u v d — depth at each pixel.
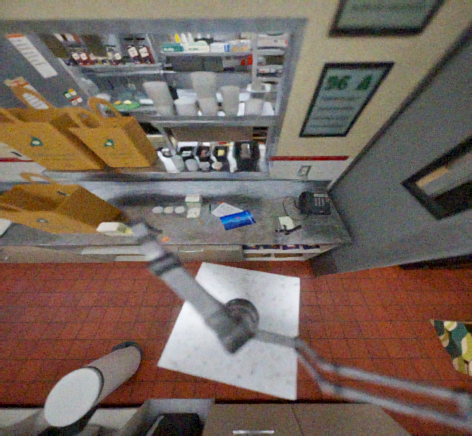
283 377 0.645
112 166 0.956
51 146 0.790
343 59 0.546
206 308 0.446
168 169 0.947
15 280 1.597
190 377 1.158
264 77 2.004
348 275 1.615
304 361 0.463
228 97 0.688
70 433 0.772
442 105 0.567
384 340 1.287
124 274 1.630
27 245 0.930
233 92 0.672
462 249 0.519
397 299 1.475
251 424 0.862
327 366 0.367
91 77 2.403
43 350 1.257
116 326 1.353
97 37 0.723
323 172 1.081
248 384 0.633
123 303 1.463
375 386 1.126
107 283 1.575
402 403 0.321
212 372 0.655
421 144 0.635
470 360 1.136
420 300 1.469
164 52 2.011
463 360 1.208
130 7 0.443
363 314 1.401
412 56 0.540
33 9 0.446
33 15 0.456
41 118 0.841
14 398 1.097
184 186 1.179
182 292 0.443
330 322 1.365
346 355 1.231
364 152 0.931
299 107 0.691
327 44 0.512
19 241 0.927
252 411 0.953
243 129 2.484
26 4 0.438
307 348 0.465
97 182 1.130
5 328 1.348
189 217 1.033
